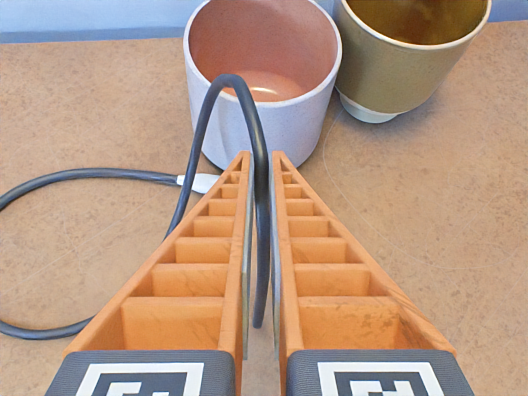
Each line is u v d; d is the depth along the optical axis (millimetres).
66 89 340
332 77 258
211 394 68
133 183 314
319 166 328
